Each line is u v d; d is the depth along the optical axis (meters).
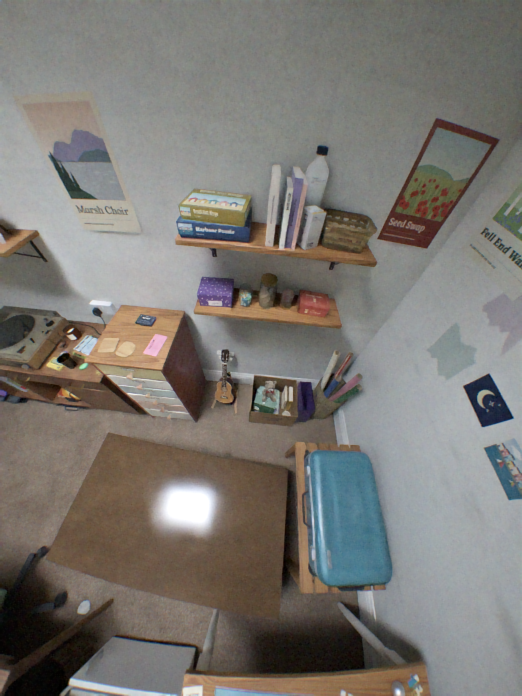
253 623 1.016
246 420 1.721
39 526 1.163
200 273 1.014
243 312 0.966
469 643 0.505
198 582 0.832
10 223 0.842
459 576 0.592
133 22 0.435
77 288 1.134
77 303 1.233
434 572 0.686
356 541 0.823
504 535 0.493
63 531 0.879
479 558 0.545
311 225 0.637
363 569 0.766
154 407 1.430
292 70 0.493
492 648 0.445
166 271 1.015
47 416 1.577
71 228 0.857
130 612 0.993
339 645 0.971
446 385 0.761
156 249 0.923
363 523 0.864
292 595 1.100
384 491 1.051
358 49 0.453
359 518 0.875
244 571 0.868
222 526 0.964
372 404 1.258
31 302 1.249
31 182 0.715
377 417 1.192
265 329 1.322
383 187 0.683
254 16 0.426
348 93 0.517
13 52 0.461
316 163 0.590
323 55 0.468
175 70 0.501
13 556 1.053
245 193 0.730
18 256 0.978
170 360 1.051
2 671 0.456
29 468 1.346
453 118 0.527
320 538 0.828
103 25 0.436
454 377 0.730
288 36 0.448
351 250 0.713
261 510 1.017
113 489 1.009
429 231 0.779
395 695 0.487
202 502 1.017
